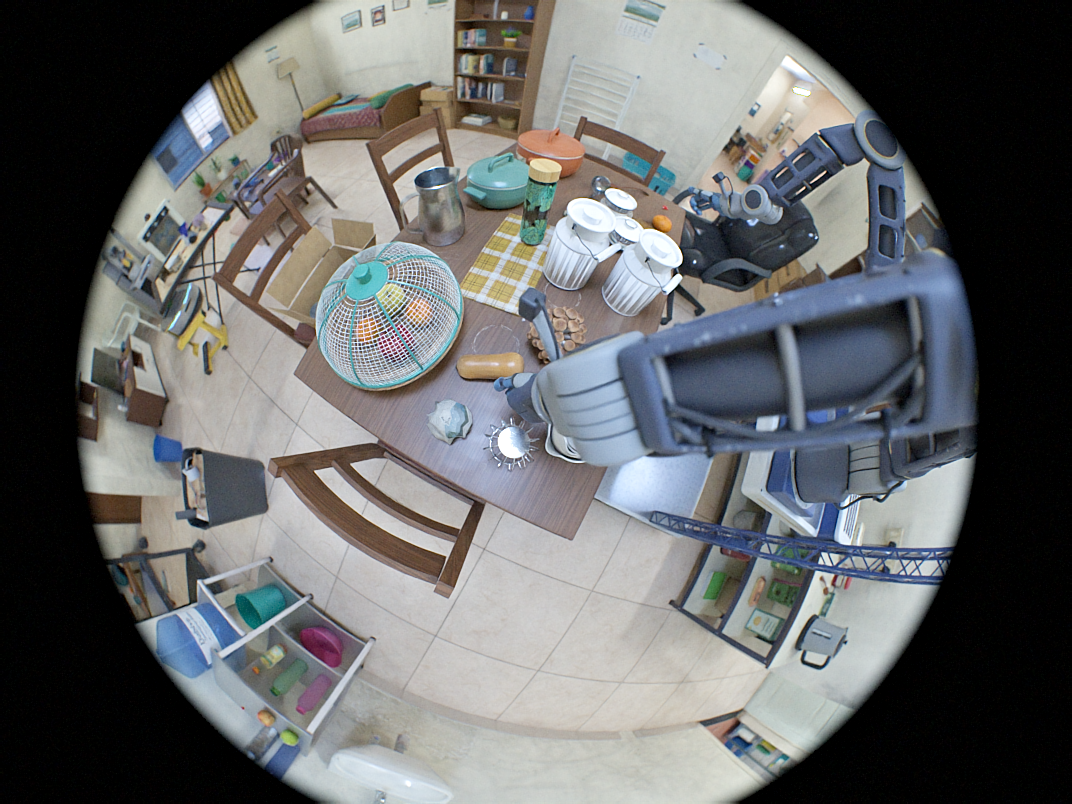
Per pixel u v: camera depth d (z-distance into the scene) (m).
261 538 0.954
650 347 0.116
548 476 0.531
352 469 0.541
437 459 0.511
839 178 0.600
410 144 1.761
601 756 0.620
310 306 0.766
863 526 0.455
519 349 0.580
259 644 0.506
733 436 0.104
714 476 1.380
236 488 0.780
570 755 0.634
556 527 0.510
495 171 0.566
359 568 1.042
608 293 0.606
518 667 1.011
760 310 0.074
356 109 1.370
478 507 0.724
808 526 0.321
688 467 1.176
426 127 0.678
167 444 0.733
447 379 0.548
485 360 0.511
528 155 0.649
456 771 0.385
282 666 0.484
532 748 0.675
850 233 0.794
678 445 0.123
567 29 0.691
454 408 0.485
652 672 1.048
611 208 0.681
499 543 1.174
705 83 0.743
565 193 0.724
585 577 1.178
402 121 1.661
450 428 0.469
